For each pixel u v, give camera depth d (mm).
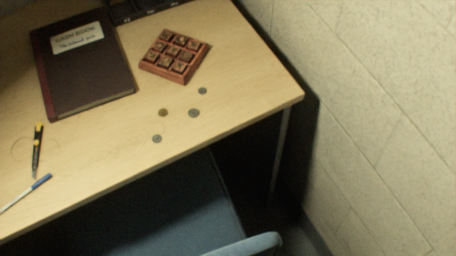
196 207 1227
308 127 1273
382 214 1090
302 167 1436
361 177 1113
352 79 968
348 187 1201
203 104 1069
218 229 1194
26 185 964
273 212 1708
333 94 1070
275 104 1069
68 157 999
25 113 1061
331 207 1359
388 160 970
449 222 848
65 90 1066
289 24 1115
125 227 1195
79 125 1042
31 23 1216
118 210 1216
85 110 1060
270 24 1209
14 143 1018
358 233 1260
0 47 1173
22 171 981
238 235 1192
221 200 1241
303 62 1136
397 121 882
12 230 910
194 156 1308
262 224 1685
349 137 1086
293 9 1064
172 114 1056
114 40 1145
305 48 1096
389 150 950
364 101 961
